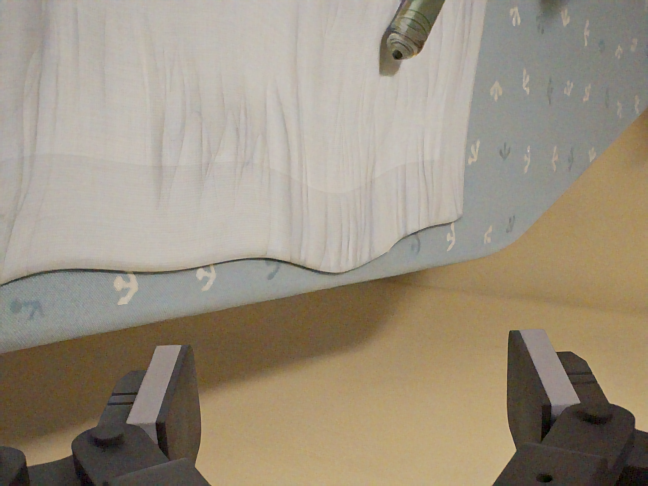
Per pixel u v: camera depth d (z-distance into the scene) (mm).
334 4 515
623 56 965
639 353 962
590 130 910
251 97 466
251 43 460
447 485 566
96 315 401
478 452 629
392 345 936
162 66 411
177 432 188
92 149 384
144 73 403
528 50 755
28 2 348
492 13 689
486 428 683
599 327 1089
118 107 393
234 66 451
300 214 513
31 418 649
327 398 737
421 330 1017
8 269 355
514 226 781
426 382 802
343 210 550
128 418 177
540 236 1248
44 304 376
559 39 808
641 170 1178
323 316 1064
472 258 727
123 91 394
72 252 381
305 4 492
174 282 439
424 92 615
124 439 168
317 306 1123
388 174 589
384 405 727
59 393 711
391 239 597
